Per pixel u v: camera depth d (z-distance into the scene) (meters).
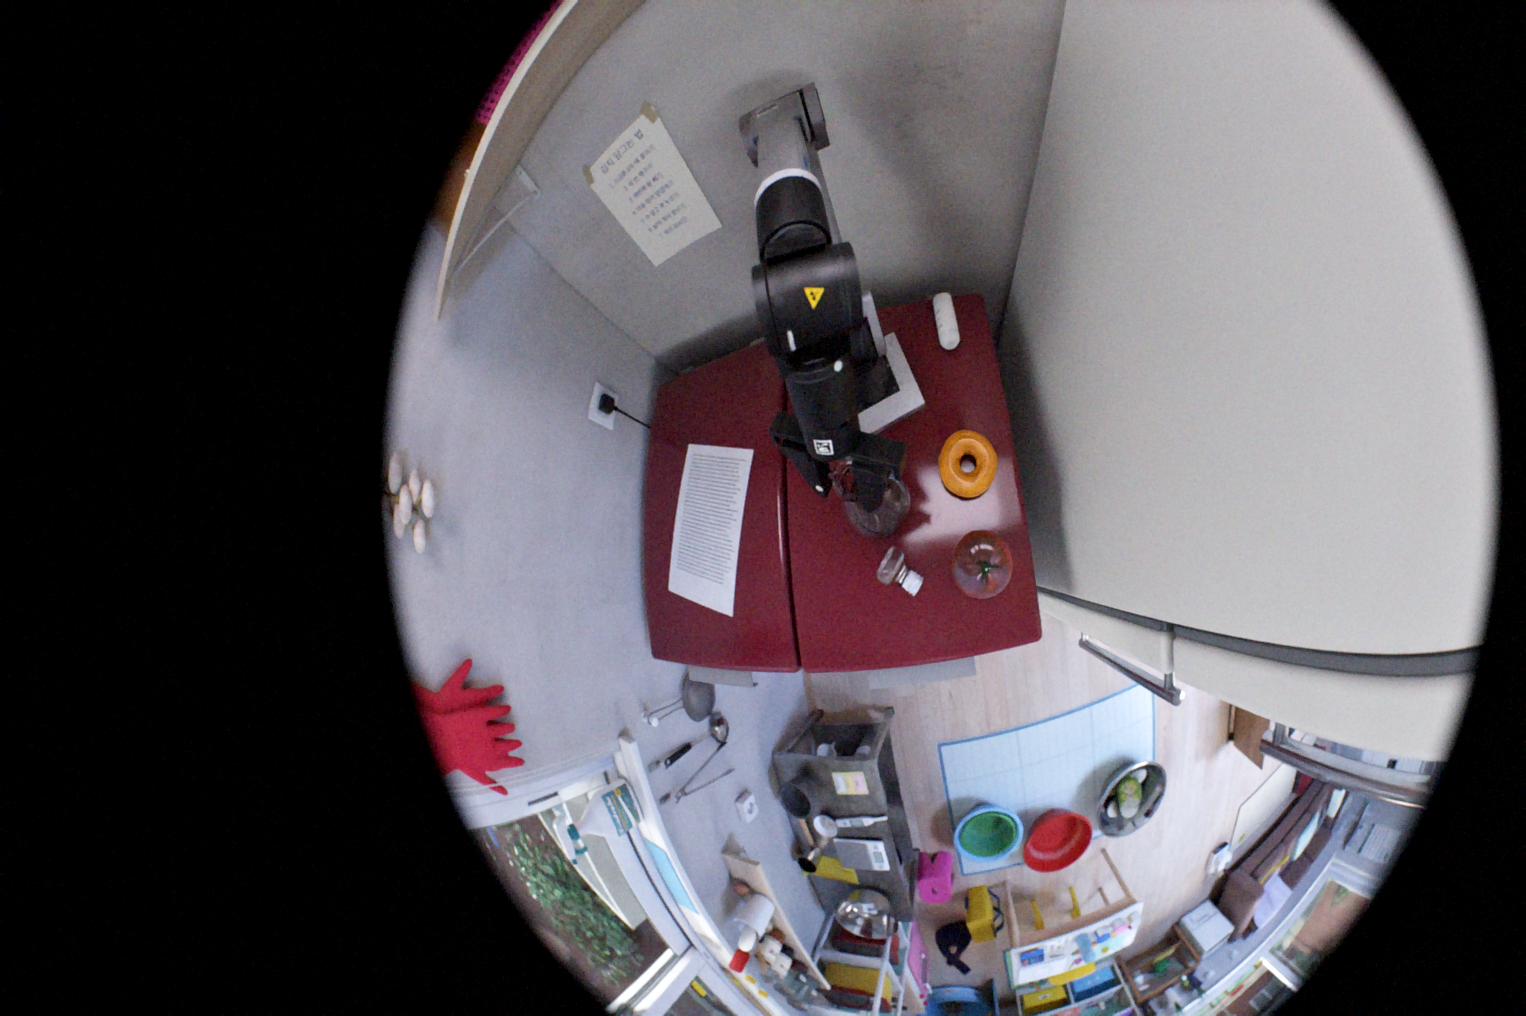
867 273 0.644
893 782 1.166
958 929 0.931
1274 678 0.122
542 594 0.235
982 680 1.353
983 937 0.789
